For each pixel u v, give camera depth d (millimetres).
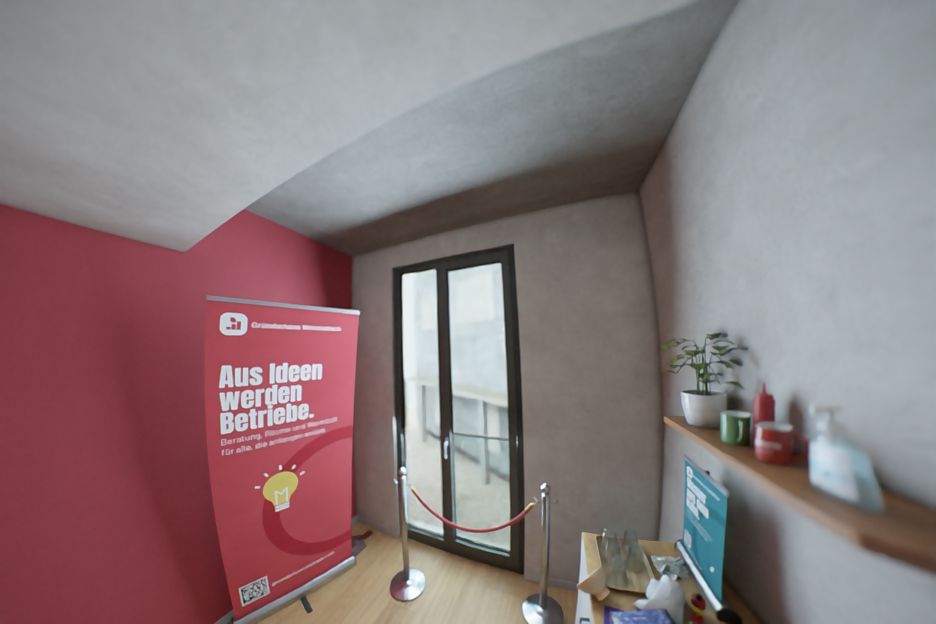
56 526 687
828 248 394
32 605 666
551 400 1575
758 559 533
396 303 2217
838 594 393
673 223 1071
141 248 997
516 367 1723
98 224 797
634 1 300
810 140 402
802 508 314
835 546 388
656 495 1267
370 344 2274
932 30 304
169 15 289
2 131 441
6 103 393
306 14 317
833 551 391
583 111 910
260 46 352
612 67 719
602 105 875
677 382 1133
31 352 674
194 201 770
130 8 282
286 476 1335
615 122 951
